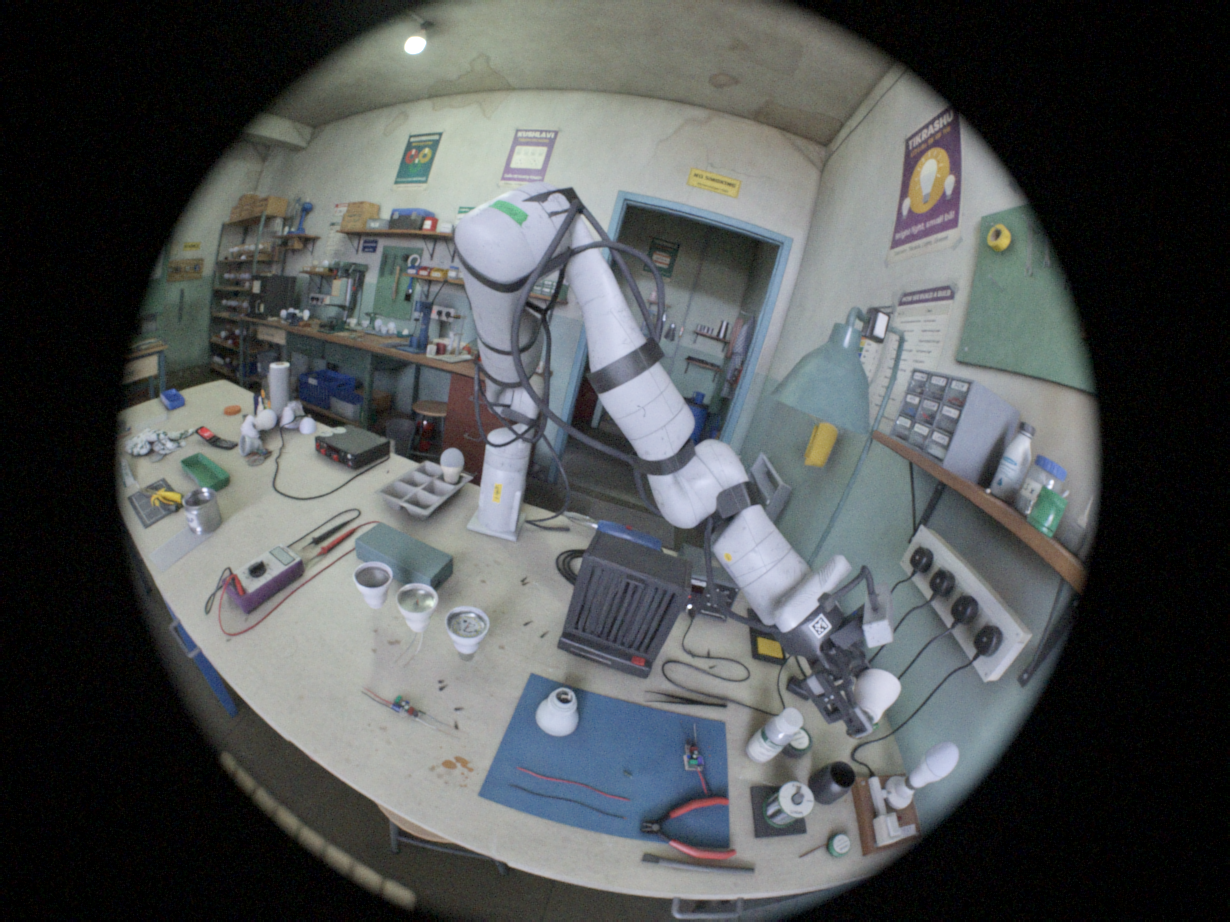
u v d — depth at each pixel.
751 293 3.563
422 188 2.197
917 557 0.526
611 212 2.086
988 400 0.393
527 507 0.905
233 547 0.447
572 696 0.403
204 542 0.415
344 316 2.443
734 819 0.308
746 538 0.348
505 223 0.255
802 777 0.367
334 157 2.167
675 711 0.466
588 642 0.528
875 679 0.296
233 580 0.352
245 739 0.544
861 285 1.122
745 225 1.966
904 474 0.720
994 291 0.443
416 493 0.756
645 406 0.338
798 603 0.281
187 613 0.289
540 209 0.266
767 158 1.777
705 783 0.356
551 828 0.275
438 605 0.540
